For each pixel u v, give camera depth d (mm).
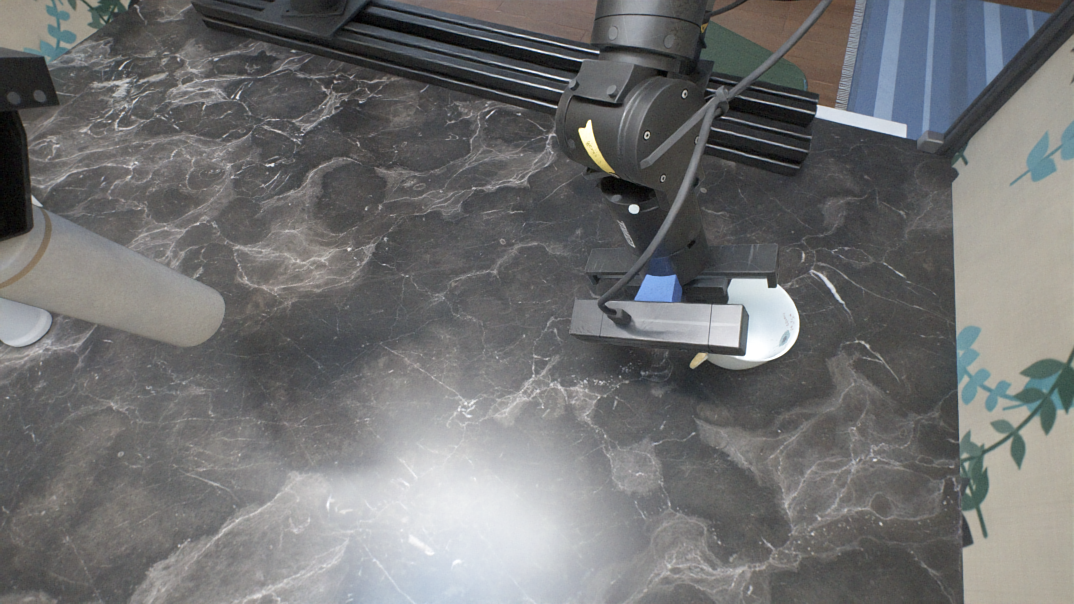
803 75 1857
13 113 216
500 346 454
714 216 529
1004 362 383
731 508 380
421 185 561
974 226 480
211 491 394
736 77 586
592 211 536
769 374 435
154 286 325
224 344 461
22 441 418
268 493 392
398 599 353
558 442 408
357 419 422
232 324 472
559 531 374
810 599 348
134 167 585
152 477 400
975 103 519
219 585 360
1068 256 358
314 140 603
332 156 588
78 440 417
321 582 359
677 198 232
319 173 574
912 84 1822
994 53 1908
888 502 380
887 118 1730
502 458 402
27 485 399
